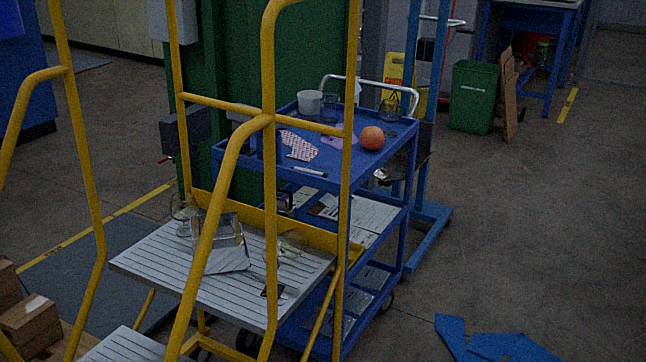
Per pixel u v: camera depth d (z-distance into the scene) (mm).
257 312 1387
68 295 2407
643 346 2320
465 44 4571
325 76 2257
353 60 1324
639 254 2906
